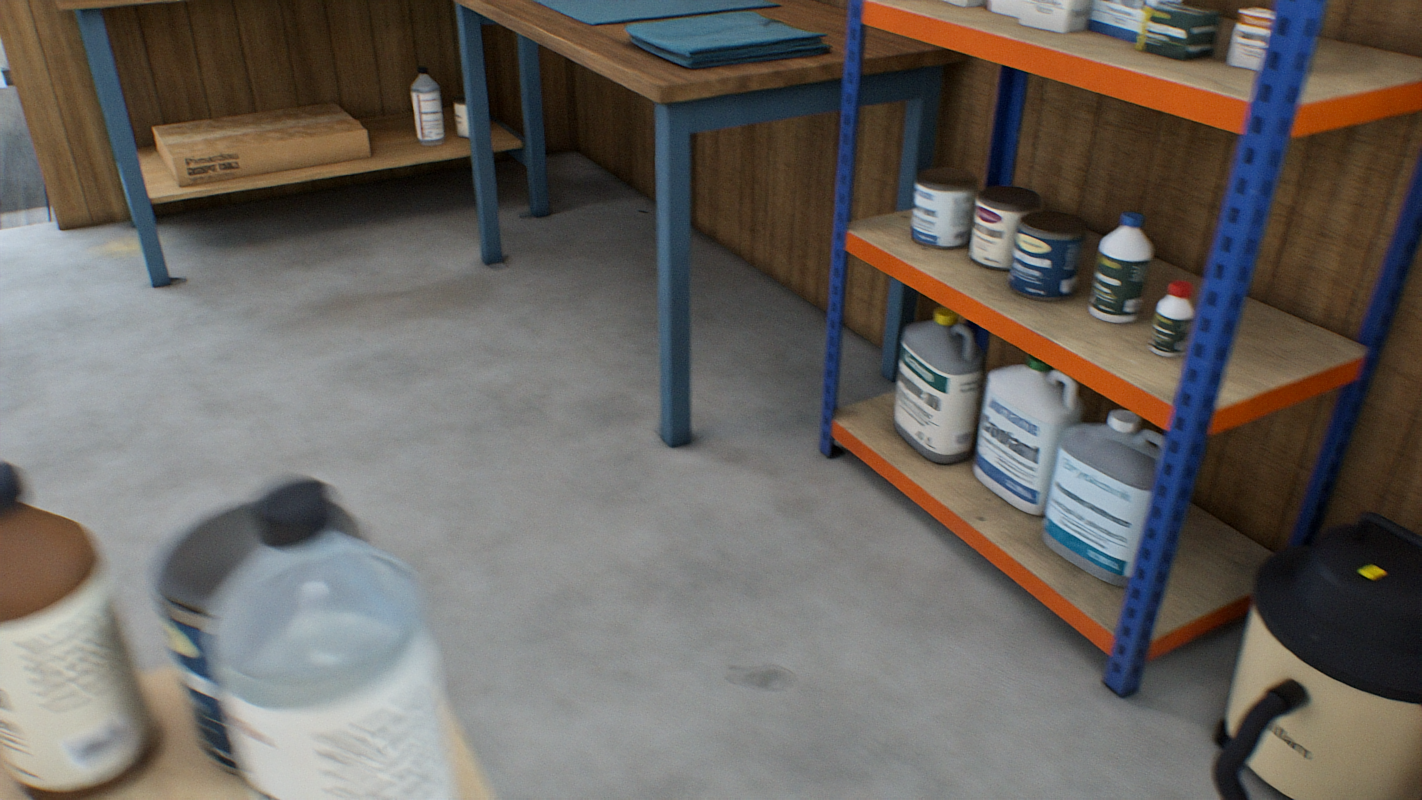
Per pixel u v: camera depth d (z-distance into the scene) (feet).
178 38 11.316
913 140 7.816
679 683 5.872
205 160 10.394
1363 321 5.570
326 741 1.469
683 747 5.488
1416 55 5.045
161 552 1.959
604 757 5.430
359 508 7.246
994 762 5.415
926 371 6.958
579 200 12.448
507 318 9.764
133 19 11.046
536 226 11.733
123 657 1.934
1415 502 5.564
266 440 7.973
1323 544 4.936
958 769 5.375
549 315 9.822
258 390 8.612
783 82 6.849
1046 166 7.174
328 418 8.247
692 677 5.911
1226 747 4.777
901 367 7.258
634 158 12.613
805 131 9.481
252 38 11.658
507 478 7.561
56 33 10.776
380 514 7.189
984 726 5.618
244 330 9.529
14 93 16.395
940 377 6.854
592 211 12.140
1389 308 5.369
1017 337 5.816
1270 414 6.171
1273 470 6.242
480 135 10.162
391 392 8.595
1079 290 6.144
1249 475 6.391
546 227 11.709
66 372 8.852
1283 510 6.249
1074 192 7.021
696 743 5.511
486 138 10.203
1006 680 5.904
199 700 1.939
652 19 8.129
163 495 7.364
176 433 8.050
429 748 1.614
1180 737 5.561
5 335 9.422
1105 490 5.894
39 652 1.785
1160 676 5.936
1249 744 4.726
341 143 10.992
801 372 8.915
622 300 10.108
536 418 8.262
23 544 1.755
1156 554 5.327
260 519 1.407
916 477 7.008
